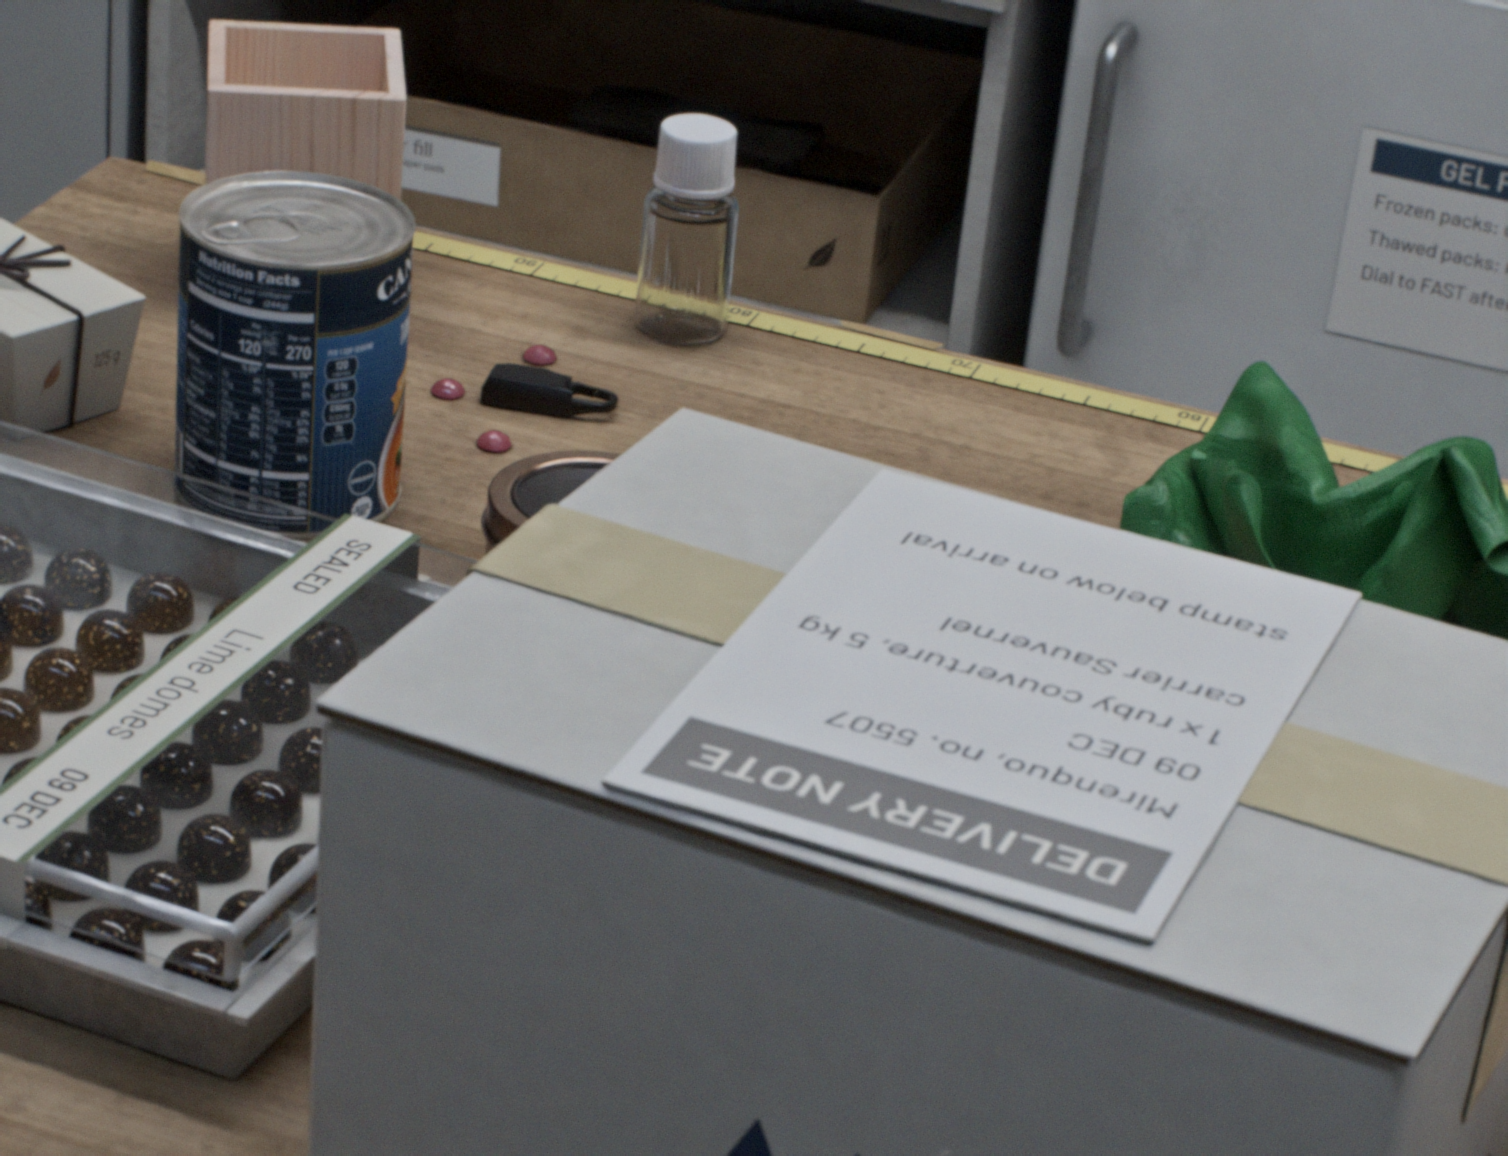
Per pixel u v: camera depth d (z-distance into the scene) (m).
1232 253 2.772
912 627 1.114
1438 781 1.069
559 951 1.058
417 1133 1.109
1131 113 2.749
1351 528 1.480
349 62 1.703
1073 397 1.686
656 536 1.148
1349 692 1.109
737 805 1.023
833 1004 1.027
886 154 3.235
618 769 1.033
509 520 1.436
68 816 1.234
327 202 1.515
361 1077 1.108
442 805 1.052
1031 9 2.789
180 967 1.229
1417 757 1.081
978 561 1.152
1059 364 2.856
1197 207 2.764
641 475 1.183
